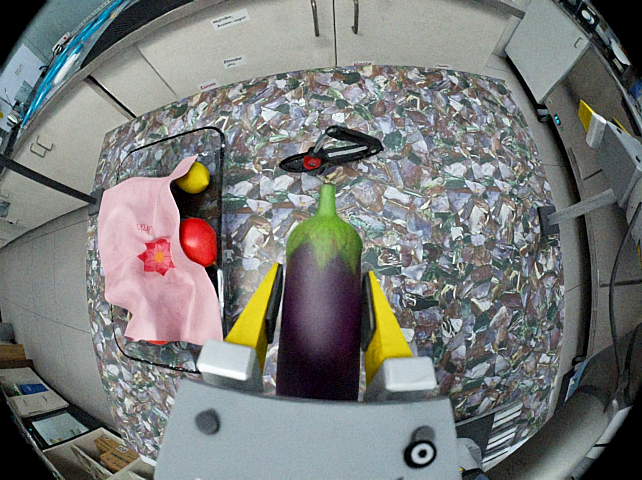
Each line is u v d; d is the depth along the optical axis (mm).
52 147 529
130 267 335
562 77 710
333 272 95
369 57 552
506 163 387
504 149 392
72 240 1246
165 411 354
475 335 343
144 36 323
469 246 369
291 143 422
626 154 54
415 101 421
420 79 431
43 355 1114
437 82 427
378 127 416
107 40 296
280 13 391
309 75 448
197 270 346
